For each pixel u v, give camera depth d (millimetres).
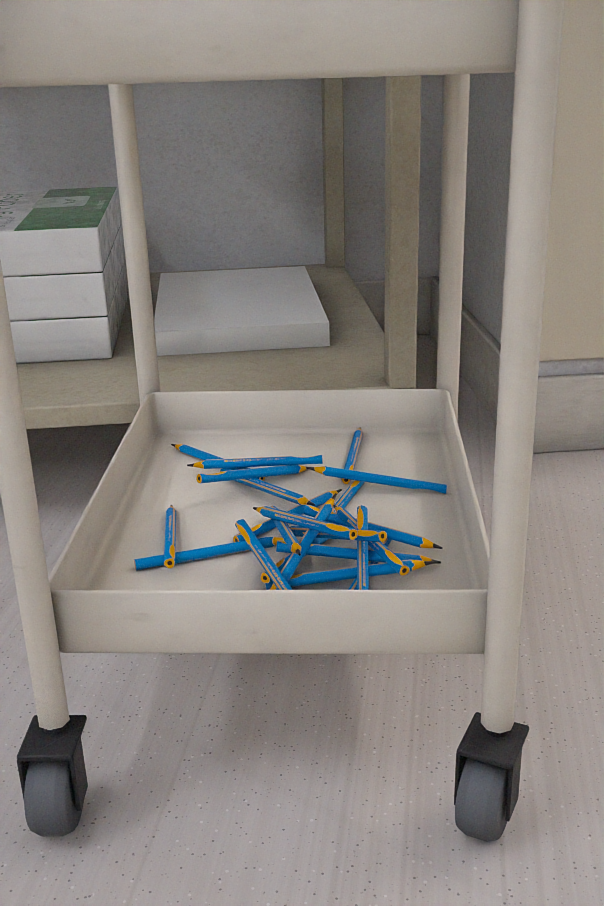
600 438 1243
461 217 918
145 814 699
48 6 510
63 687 668
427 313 1702
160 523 831
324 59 514
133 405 1047
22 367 1161
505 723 652
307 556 773
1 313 561
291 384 1079
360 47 511
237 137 1573
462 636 650
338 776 728
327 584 734
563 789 709
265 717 792
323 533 760
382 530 778
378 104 1573
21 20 513
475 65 512
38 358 1172
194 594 647
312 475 909
